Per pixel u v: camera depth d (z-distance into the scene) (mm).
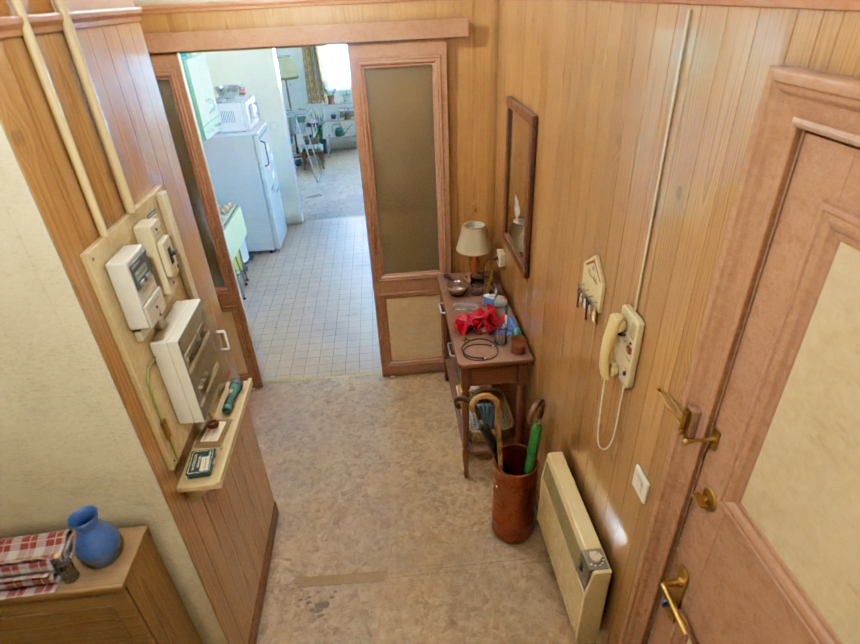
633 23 1362
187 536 1736
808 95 799
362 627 2372
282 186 6342
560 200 2058
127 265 1354
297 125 7799
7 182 1104
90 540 1462
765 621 1042
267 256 5800
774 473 994
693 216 1166
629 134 1436
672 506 1346
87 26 1376
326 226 6477
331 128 9468
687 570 1329
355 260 5622
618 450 1694
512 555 2641
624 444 1643
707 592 1245
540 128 2240
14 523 1602
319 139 9411
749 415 1029
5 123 1057
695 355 1151
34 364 1329
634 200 1439
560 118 1979
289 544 2746
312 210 6976
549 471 2215
